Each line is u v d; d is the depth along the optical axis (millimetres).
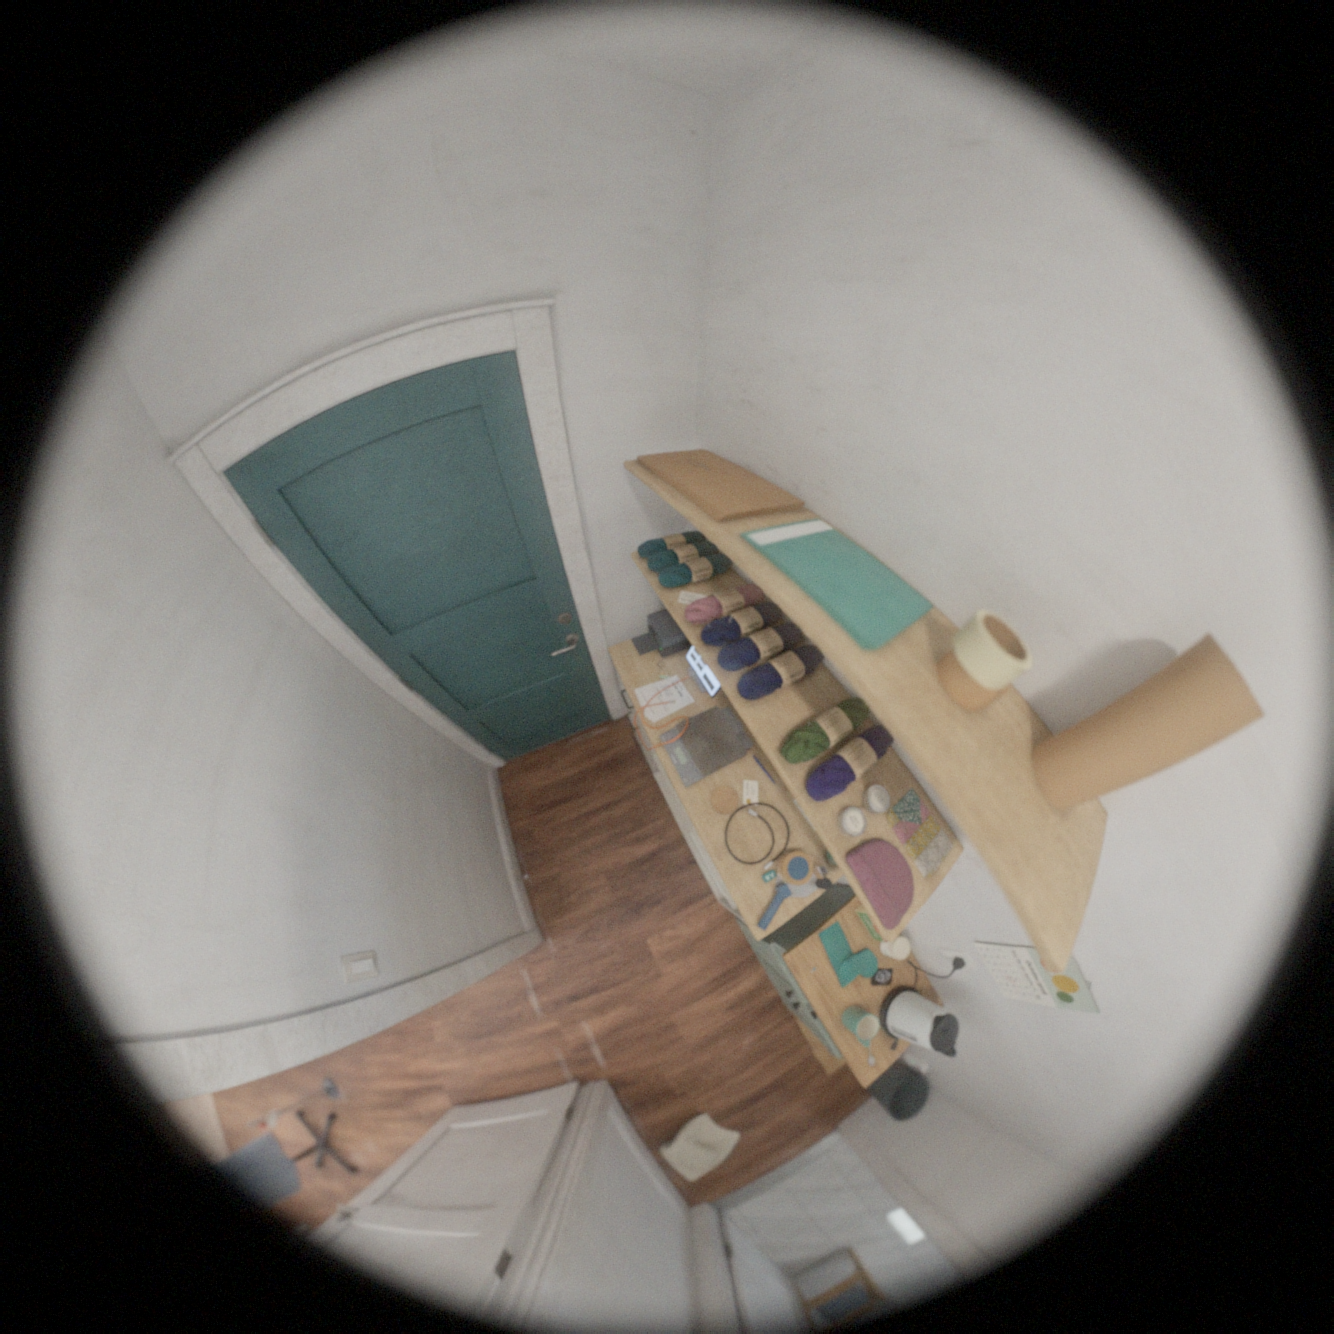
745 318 465
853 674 330
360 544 598
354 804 602
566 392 608
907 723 284
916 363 266
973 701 281
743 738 1086
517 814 1663
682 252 403
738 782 1009
